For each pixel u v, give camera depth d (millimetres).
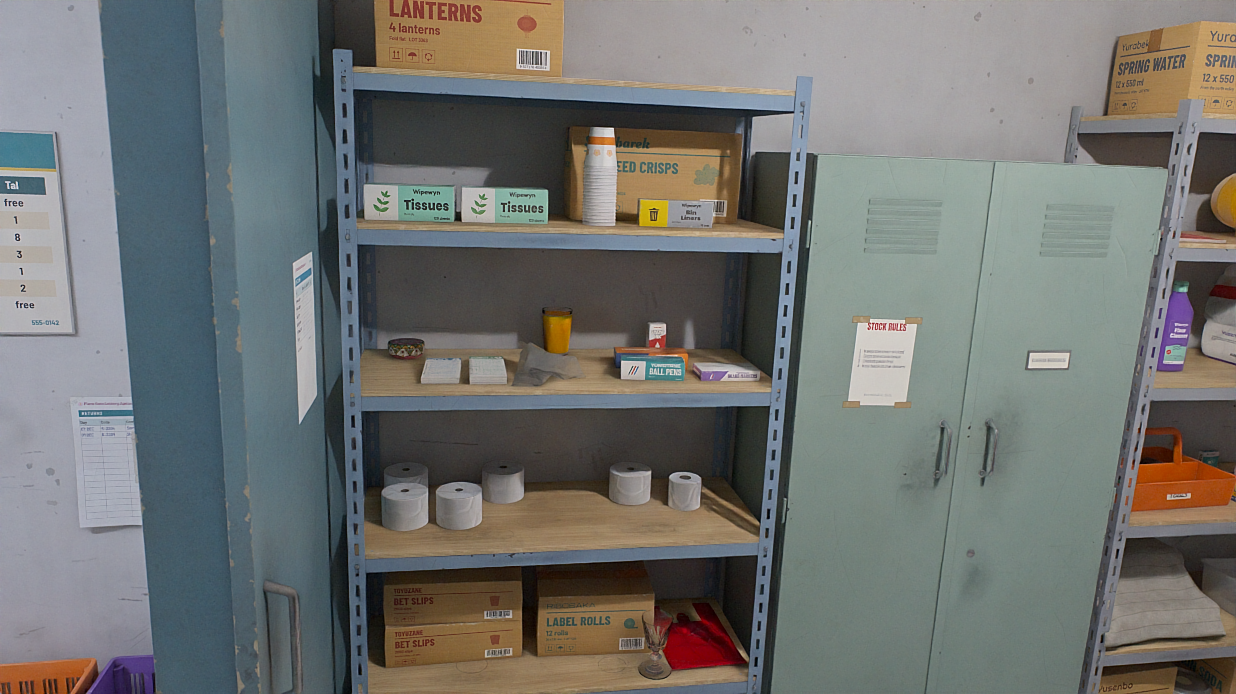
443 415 2351
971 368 2117
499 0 1789
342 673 2213
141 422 1232
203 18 1080
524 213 1947
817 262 1992
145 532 1268
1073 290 2124
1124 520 2304
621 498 2291
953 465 2174
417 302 2272
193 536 1281
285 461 1477
